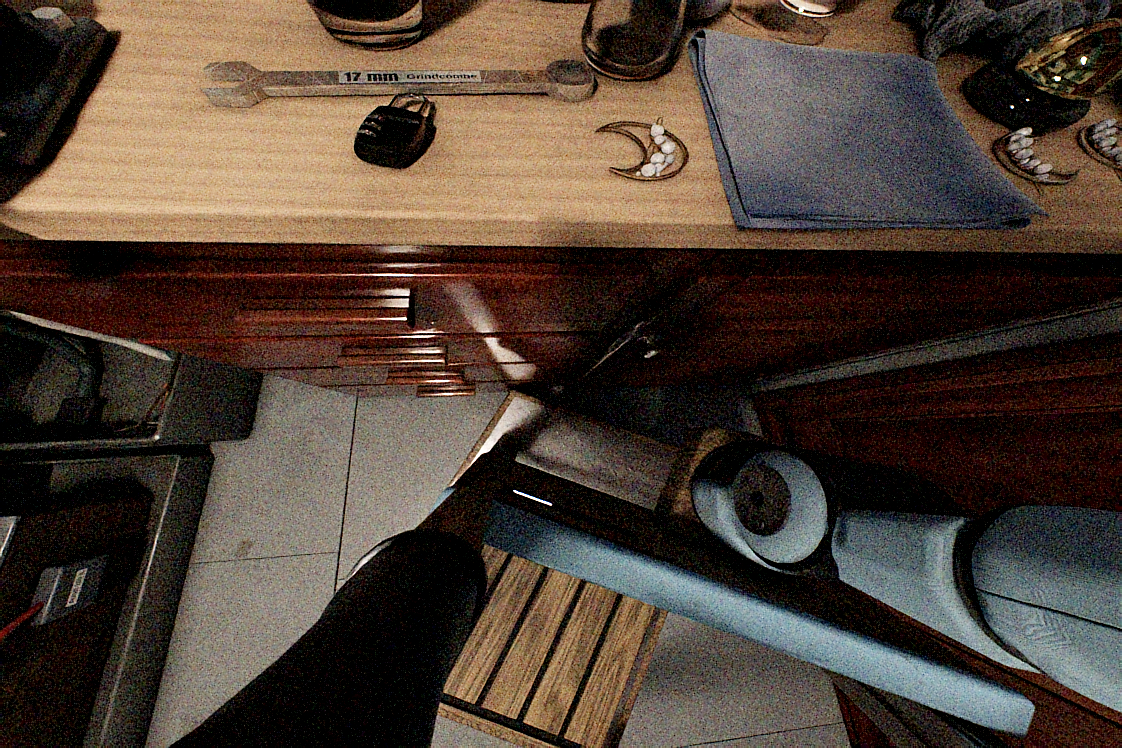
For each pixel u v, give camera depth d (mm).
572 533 278
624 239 220
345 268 255
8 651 594
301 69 217
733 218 208
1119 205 248
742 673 866
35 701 625
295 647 70
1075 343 477
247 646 793
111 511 754
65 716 665
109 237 194
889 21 306
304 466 932
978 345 584
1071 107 252
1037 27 268
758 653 884
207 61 211
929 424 735
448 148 206
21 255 237
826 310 385
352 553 875
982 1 265
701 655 871
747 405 1116
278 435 953
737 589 280
